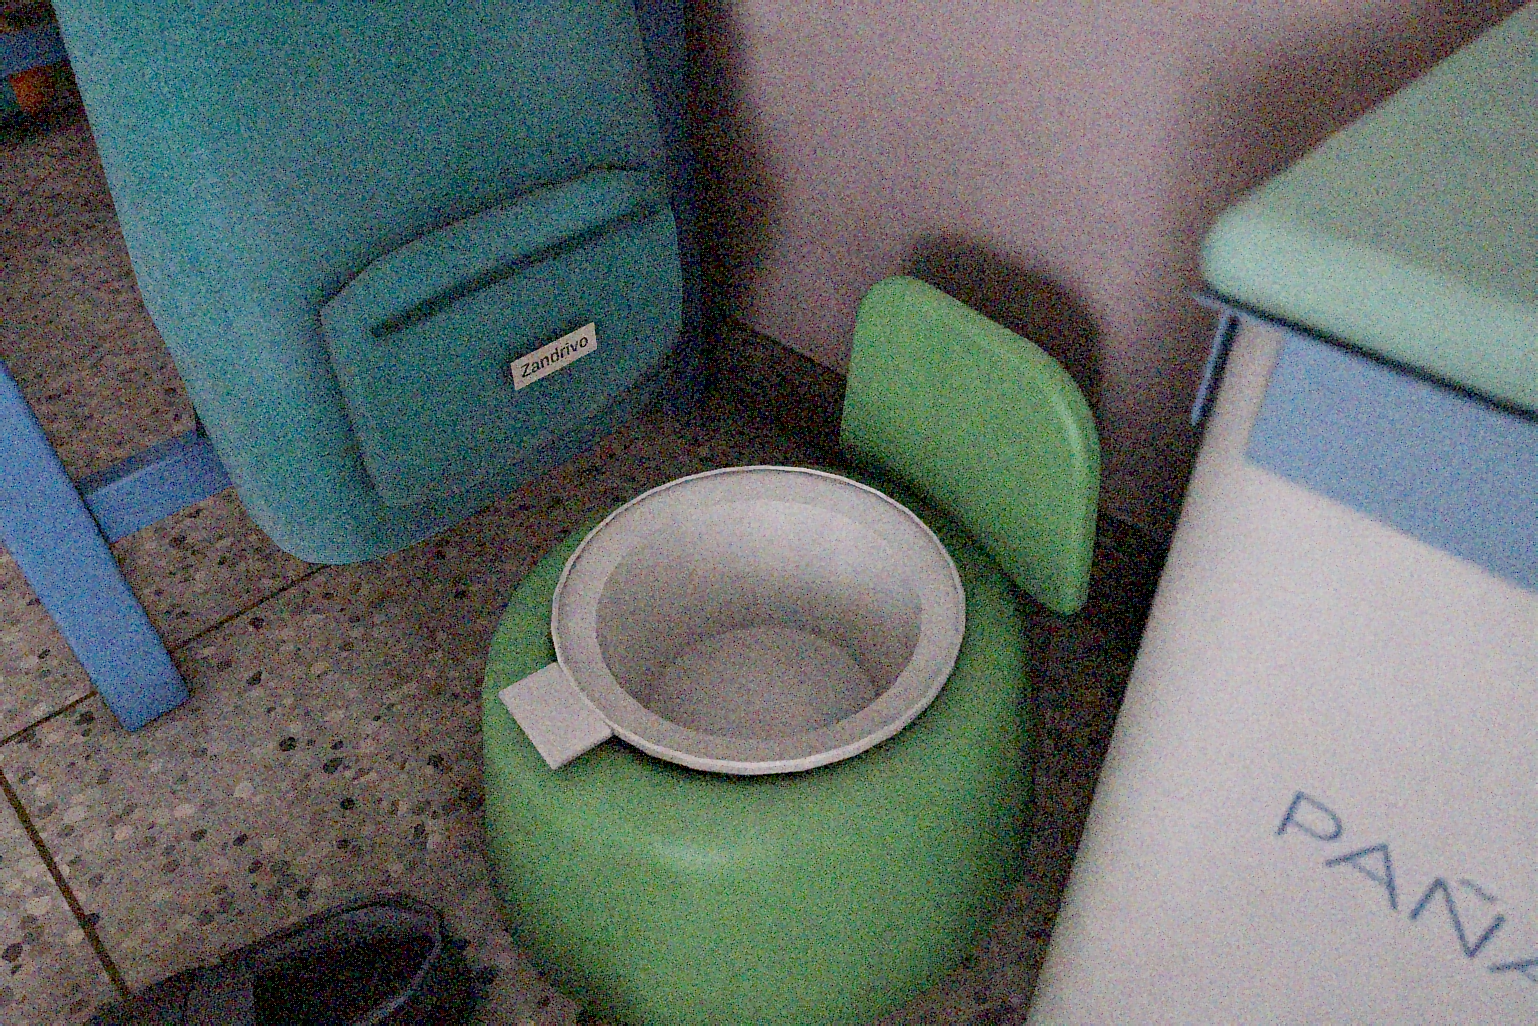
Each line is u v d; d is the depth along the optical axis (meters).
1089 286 0.605
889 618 0.570
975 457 0.546
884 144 0.661
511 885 0.528
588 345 0.550
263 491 0.546
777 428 0.870
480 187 0.502
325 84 0.438
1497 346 0.196
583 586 0.540
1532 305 0.195
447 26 0.464
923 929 0.504
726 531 0.596
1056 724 0.649
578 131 0.529
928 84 0.617
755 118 0.729
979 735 0.484
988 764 0.486
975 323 0.514
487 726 0.505
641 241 0.555
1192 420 0.280
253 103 0.423
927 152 0.640
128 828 0.606
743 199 0.777
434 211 0.491
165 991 0.482
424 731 0.652
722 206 0.797
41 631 0.718
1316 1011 0.324
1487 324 0.197
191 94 0.415
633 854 0.452
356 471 0.533
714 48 0.725
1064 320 0.628
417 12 0.453
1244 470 0.255
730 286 0.836
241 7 0.409
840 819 0.452
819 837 0.448
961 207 0.642
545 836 0.475
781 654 0.619
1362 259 0.209
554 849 0.475
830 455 0.841
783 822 0.449
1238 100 0.500
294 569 0.758
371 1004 0.508
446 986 0.496
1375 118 0.257
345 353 0.473
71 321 1.010
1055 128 0.573
